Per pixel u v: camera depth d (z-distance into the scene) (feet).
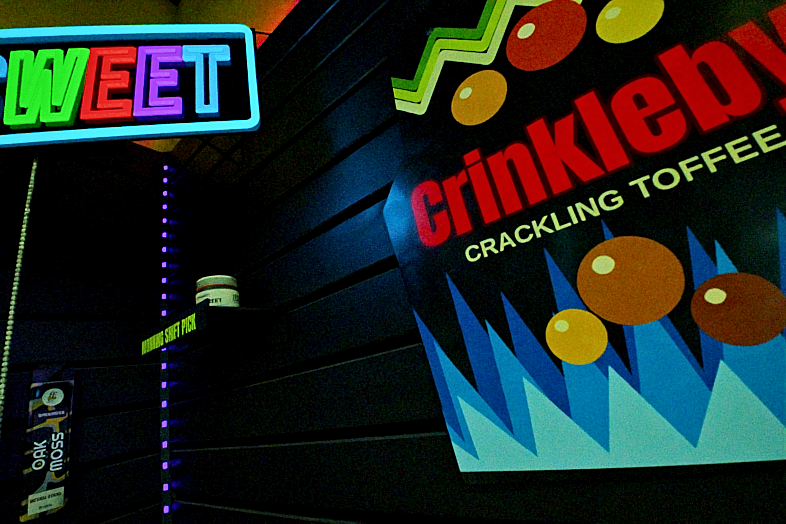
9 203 1.646
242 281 1.594
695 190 0.639
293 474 1.220
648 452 0.629
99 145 1.142
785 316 0.542
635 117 0.716
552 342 0.759
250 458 1.383
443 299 0.939
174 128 1.131
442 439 0.898
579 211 0.761
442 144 1.008
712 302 0.603
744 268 0.582
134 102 1.140
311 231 1.352
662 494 0.617
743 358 0.568
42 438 1.408
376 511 0.996
